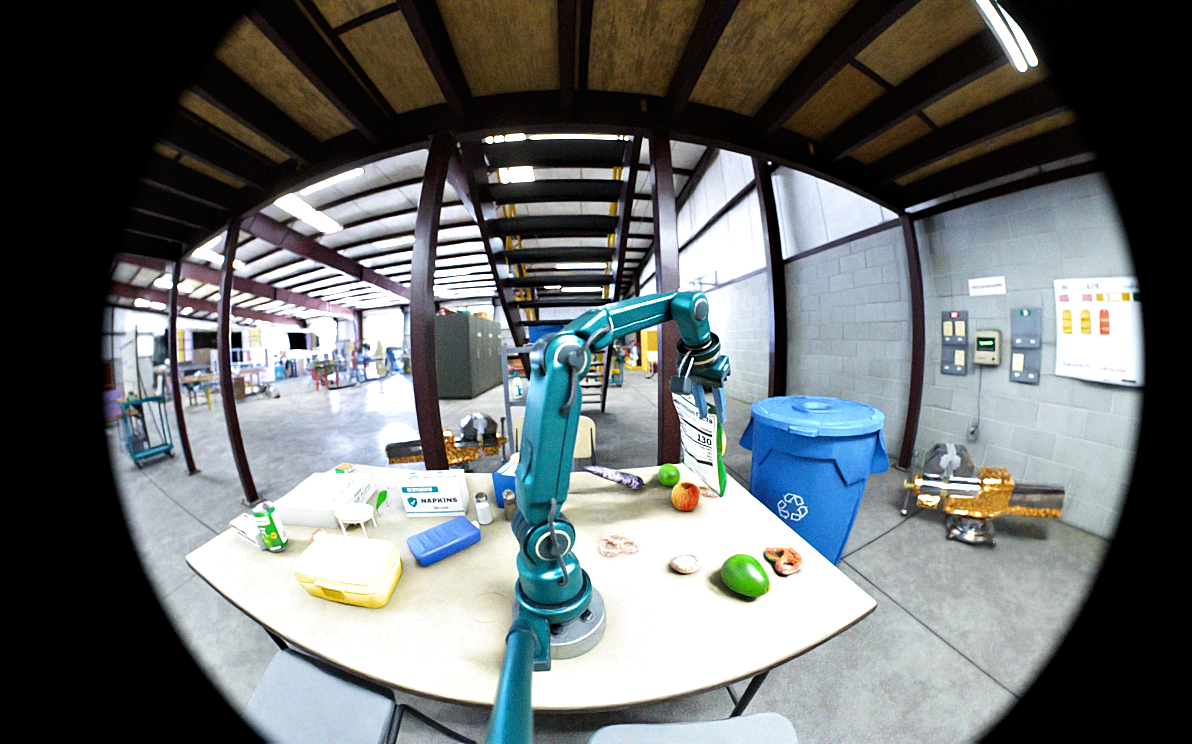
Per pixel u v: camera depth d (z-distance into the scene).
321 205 5.055
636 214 9.245
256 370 5.310
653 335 11.233
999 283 0.948
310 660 0.186
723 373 0.427
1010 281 0.849
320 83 0.441
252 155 0.594
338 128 0.887
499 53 0.820
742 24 0.656
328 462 2.058
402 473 0.815
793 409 1.242
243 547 0.216
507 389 1.690
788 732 0.194
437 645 0.249
